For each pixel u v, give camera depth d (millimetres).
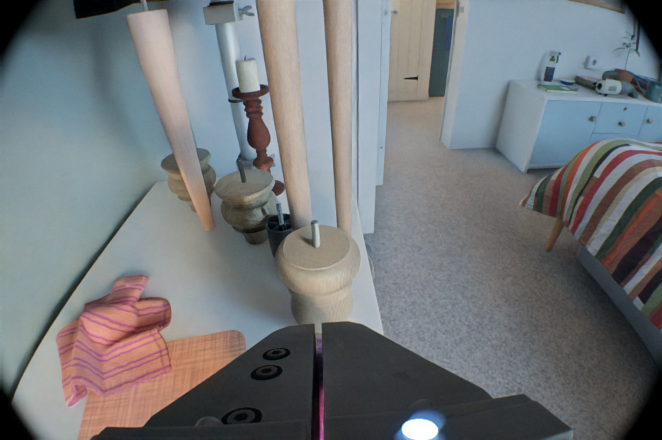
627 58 1749
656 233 752
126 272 530
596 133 1762
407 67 3059
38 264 474
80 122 590
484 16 1725
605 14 1677
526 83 1869
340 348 94
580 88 1795
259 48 1024
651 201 783
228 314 451
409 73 3093
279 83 288
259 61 1048
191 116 1146
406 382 71
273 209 529
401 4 2725
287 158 334
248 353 95
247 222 510
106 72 671
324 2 337
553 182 1152
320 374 107
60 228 530
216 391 72
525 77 1937
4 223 410
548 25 1746
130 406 340
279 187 722
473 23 1749
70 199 560
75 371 328
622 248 860
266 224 496
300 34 1005
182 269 531
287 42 269
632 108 1661
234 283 500
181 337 421
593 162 999
